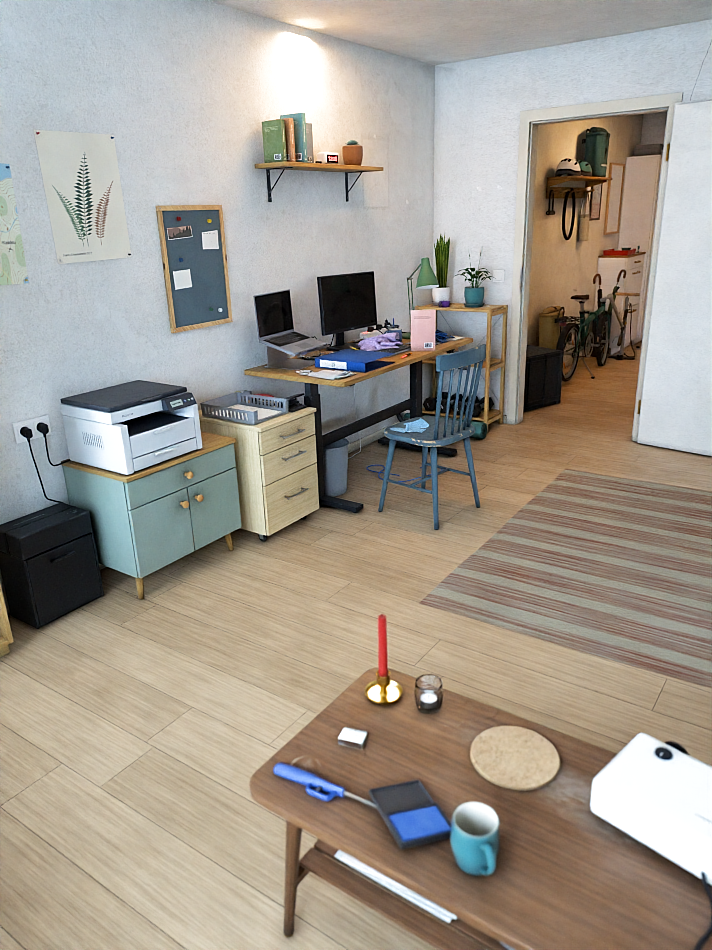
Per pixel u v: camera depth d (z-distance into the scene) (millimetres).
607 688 2358
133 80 2995
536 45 4354
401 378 5180
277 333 3850
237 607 2923
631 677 2409
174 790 1999
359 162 4095
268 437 3288
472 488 3796
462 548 3367
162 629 2785
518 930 1135
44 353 2876
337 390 4559
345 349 3960
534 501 3869
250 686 2428
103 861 1787
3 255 2672
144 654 2629
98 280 3019
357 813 1364
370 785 1429
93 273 2994
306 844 1813
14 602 2857
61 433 2999
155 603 2976
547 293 6418
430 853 1274
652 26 4006
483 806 1257
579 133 6376
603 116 4366
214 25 3286
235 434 3334
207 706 2337
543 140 5768
